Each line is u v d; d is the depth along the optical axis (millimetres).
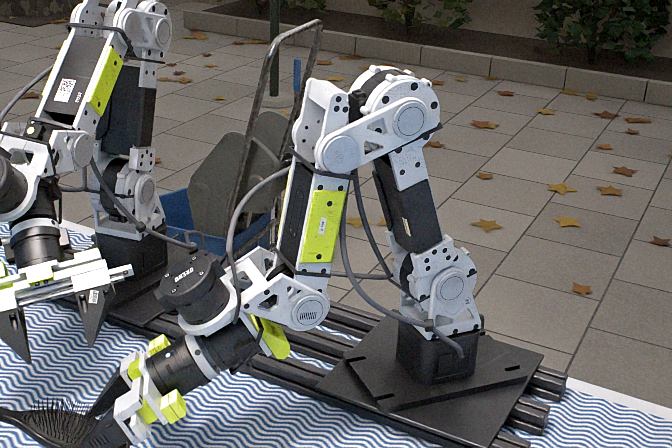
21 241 1029
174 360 952
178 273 929
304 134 945
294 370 1132
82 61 1124
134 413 899
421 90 917
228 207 2439
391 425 1077
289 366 1140
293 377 1130
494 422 1039
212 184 2495
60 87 1115
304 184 934
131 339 1240
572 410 1126
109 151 1245
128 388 1010
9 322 996
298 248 946
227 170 2455
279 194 2739
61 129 1081
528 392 1155
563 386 1136
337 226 935
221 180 2477
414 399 1058
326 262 950
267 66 2223
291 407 1110
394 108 903
